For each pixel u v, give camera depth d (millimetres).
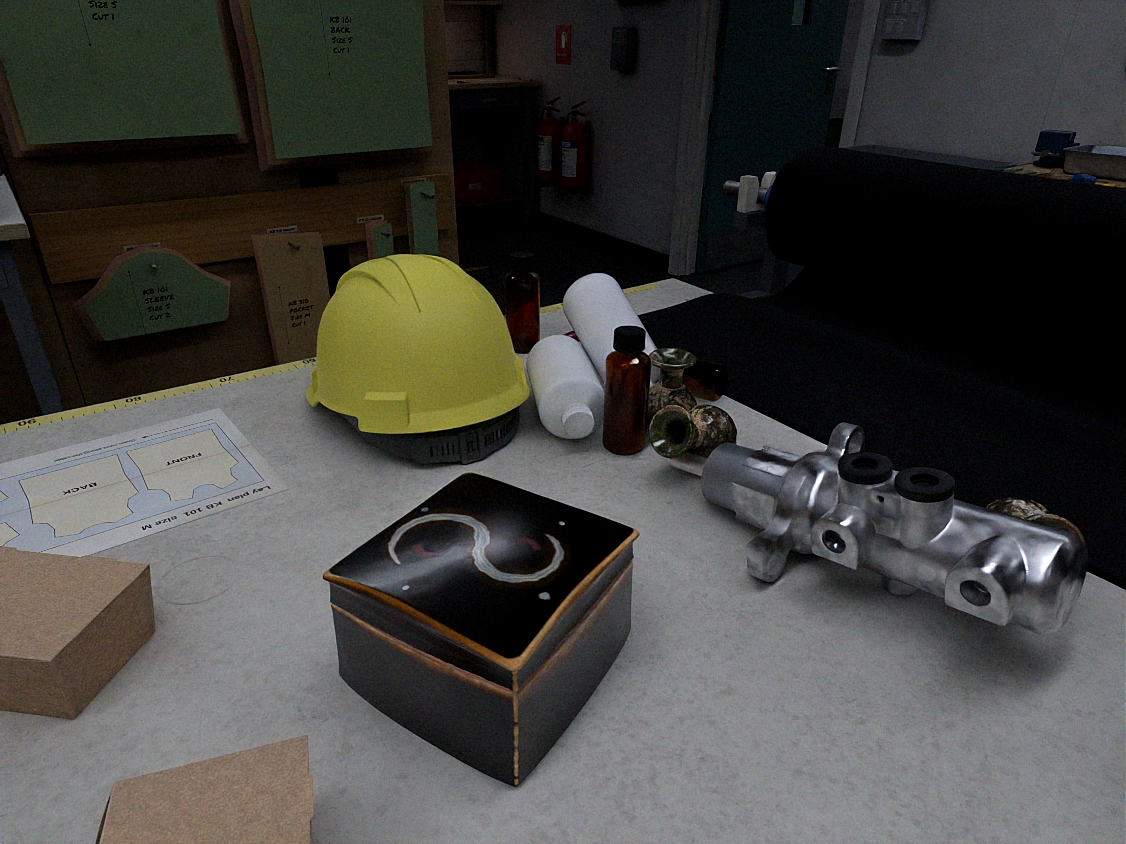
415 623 440
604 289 874
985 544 503
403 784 448
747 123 4076
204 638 551
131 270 2080
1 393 2127
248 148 2231
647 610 578
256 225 2305
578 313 877
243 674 521
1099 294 875
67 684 476
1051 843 422
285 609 577
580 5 4383
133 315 2125
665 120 4071
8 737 478
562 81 4691
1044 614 487
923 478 540
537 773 454
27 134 1852
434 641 436
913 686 516
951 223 993
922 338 1130
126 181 2096
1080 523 682
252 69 2121
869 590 601
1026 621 496
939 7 2823
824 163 1160
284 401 885
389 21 2206
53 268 2064
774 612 577
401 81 2288
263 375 948
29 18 1777
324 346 770
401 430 731
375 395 732
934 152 2966
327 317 772
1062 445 798
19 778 453
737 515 662
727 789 446
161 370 2332
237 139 2165
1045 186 953
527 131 4948
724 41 3788
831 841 420
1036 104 2650
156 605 581
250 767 392
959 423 844
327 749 469
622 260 4564
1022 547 496
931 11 2849
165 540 652
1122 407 941
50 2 1786
